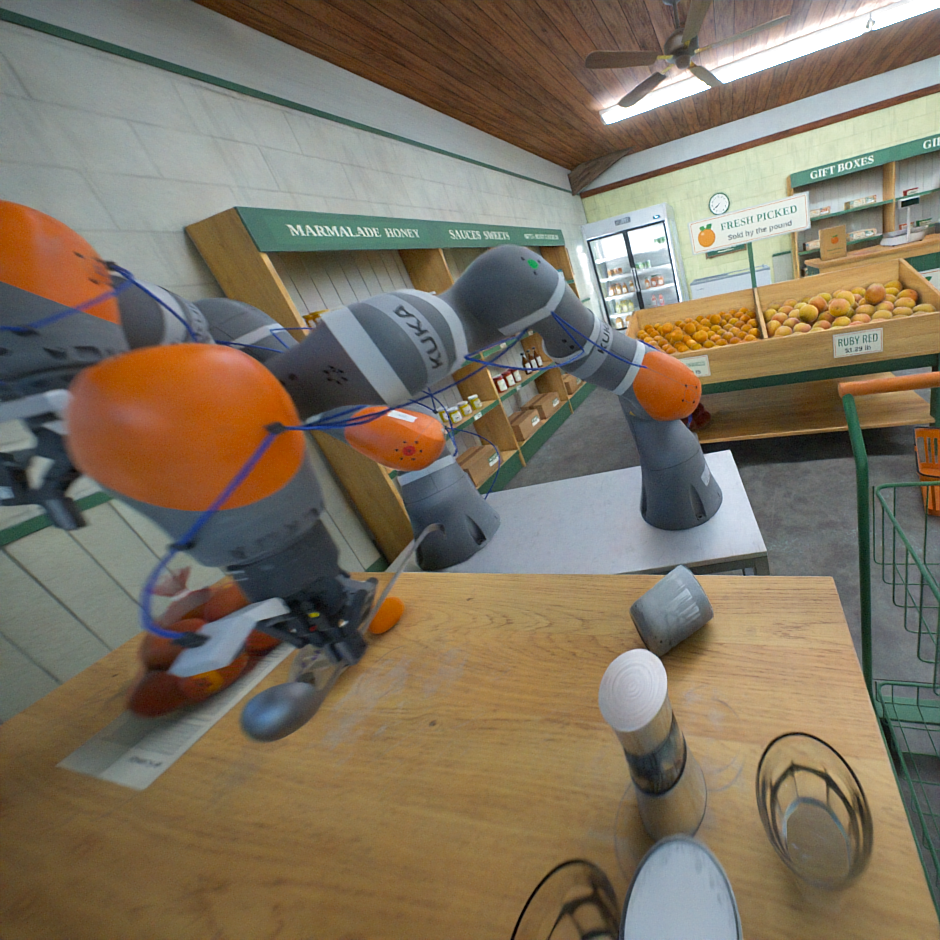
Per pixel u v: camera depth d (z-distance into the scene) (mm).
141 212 1344
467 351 528
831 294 2229
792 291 2267
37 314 379
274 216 1468
